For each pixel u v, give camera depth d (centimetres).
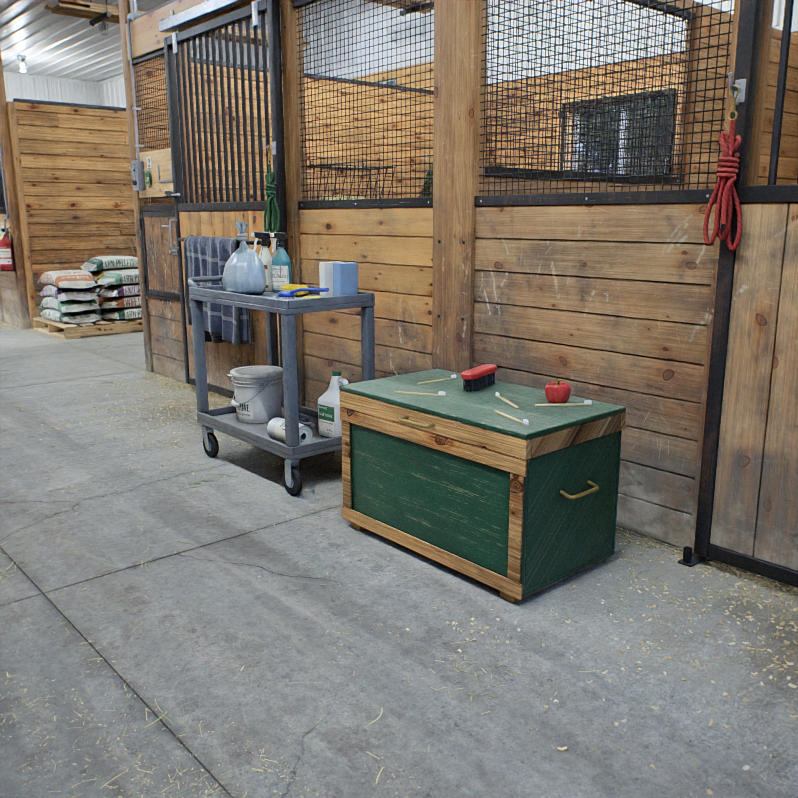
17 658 212.3
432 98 755.6
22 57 1240.3
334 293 341.5
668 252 267.8
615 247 283.1
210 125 470.9
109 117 858.1
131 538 291.4
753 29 227.8
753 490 248.9
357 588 251.7
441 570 264.3
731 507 255.3
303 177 423.2
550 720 185.5
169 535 294.1
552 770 168.8
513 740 178.5
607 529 263.9
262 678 202.8
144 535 294.2
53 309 805.1
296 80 414.0
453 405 259.9
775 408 239.8
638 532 293.6
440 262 348.6
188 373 539.9
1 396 523.7
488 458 238.4
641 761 171.5
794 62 516.3
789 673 204.2
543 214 305.0
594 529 258.6
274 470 369.1
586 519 254.5
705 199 254.6
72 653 214.7
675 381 273.0
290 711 189.2
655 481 285.0
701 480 261.2
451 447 250.1
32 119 807.3
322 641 220.3
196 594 248.0
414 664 208.9
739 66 232.2
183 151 502.4
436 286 352.8
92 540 289.7
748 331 242.6
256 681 201.5
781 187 228.3
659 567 266.0
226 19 437.7
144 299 593.0
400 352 381.3
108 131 858.8
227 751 175.1
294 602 242.7
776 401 239.3
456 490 252.5
